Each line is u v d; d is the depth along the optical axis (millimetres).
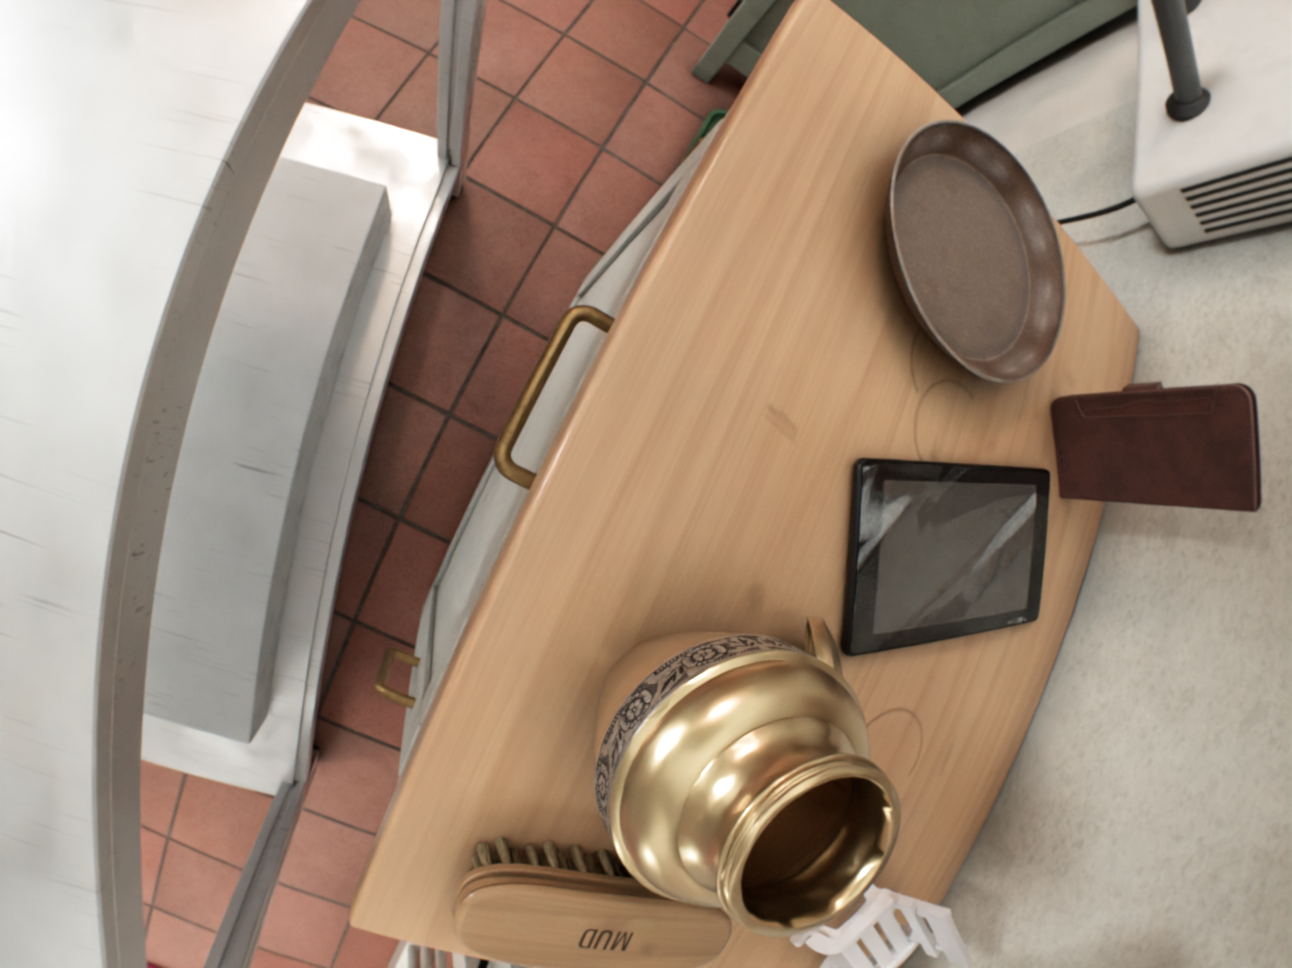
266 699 730
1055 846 330
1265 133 285
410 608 968
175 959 782
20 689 153
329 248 683
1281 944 174
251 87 179
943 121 312
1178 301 417
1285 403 301
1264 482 301
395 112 920
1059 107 662
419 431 967
